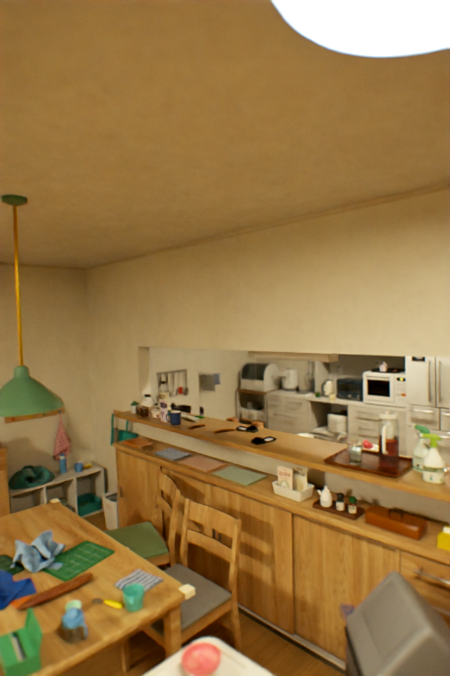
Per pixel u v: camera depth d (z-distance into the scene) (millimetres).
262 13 788
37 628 1354
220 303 2953
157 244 3174
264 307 2675
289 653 2255
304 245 2440
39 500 3827
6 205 2000
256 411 5631
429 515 2004
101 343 4162
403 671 1265
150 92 1062
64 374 4172
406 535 1850
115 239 2928
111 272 3964
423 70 986
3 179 1644
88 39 844
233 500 2569
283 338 2581
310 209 2286
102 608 1645
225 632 2437
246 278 2770
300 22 698
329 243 2324
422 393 3803
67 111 1138
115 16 781
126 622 1562
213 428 2951
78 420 4275
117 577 1856
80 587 1785
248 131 1309
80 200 1977
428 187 1926
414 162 1605
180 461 2984
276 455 2341
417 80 1030
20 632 1427
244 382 5751
